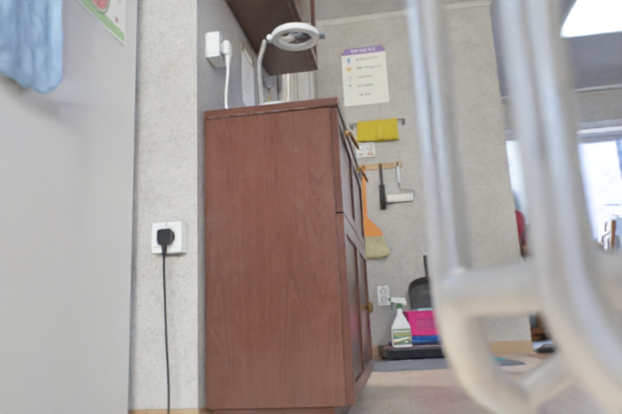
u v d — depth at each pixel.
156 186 1.356
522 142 0.238
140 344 1.282
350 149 1.693
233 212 1.345
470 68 3.677
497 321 3.330
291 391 1.236
